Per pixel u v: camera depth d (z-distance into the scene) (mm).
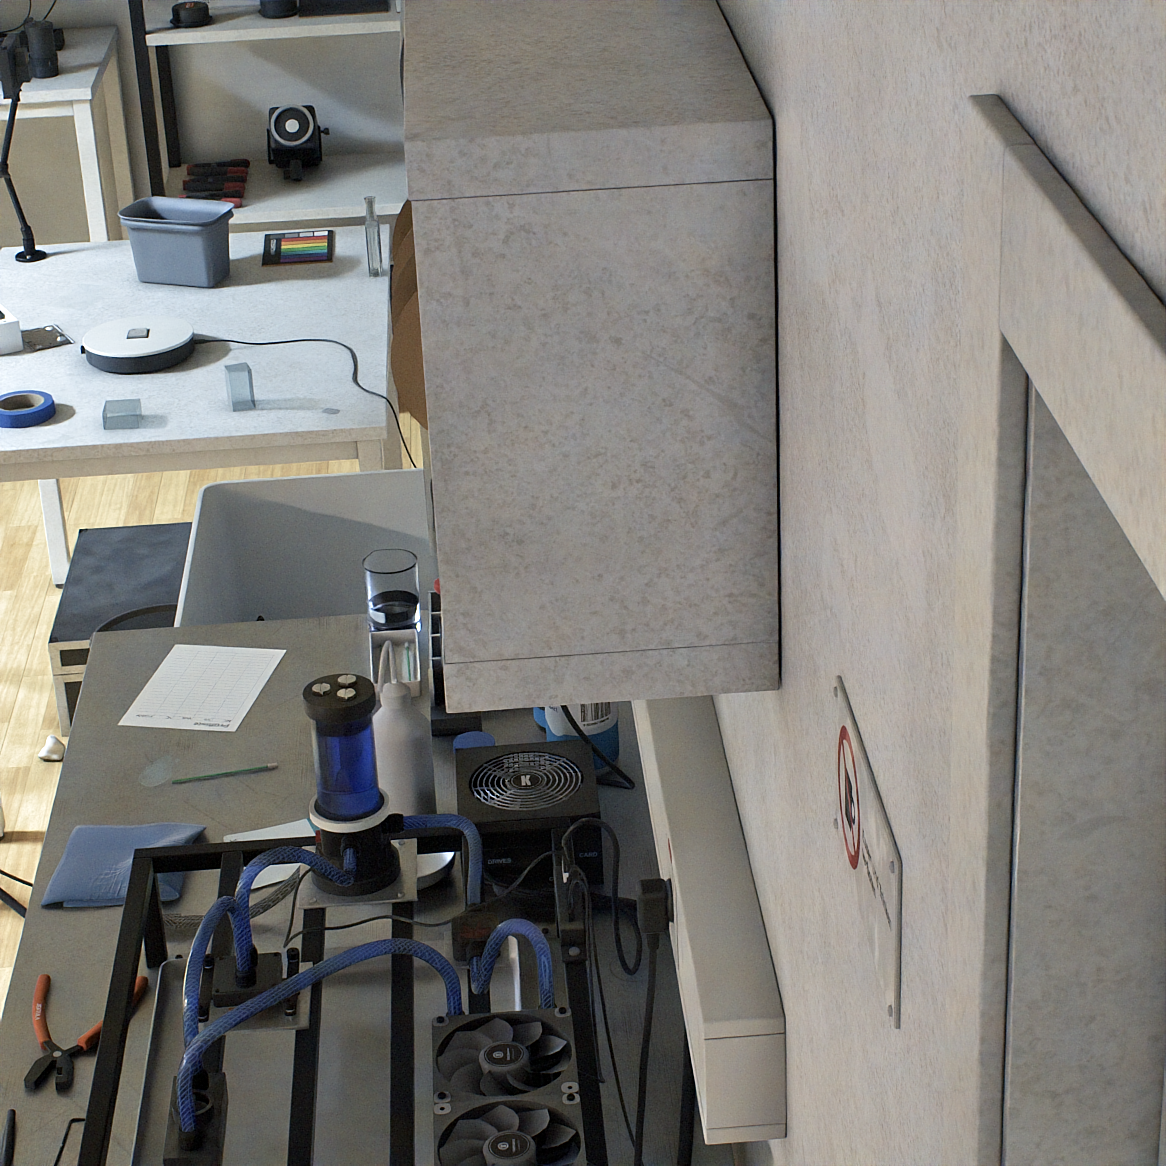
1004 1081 1040
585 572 1699
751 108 1598
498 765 2783
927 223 1087
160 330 4615
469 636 1713
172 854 2535
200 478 6026
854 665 1392
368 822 2423
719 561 1702
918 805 1210
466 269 1603
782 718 1758
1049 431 910
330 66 6370
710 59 1710
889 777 1294
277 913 2670
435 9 1873
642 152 1578
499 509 1675
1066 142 829
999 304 895
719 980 1909
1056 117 841
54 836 2829
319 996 2308
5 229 6492
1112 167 773
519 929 2624
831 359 1404
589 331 1626
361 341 4639
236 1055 2445
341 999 2521
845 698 1424
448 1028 2160
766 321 1632
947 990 1092
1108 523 927
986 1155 1055
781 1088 1891
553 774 2759
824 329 1424
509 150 1572
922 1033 1242
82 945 2631
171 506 5886
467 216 1588
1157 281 731
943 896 1157
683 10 1838
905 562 1201
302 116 6213
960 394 976
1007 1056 1031
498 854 2669
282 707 3077
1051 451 913
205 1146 2070
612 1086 2382
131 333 4594
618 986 2526
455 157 1572
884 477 1247
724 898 2008
